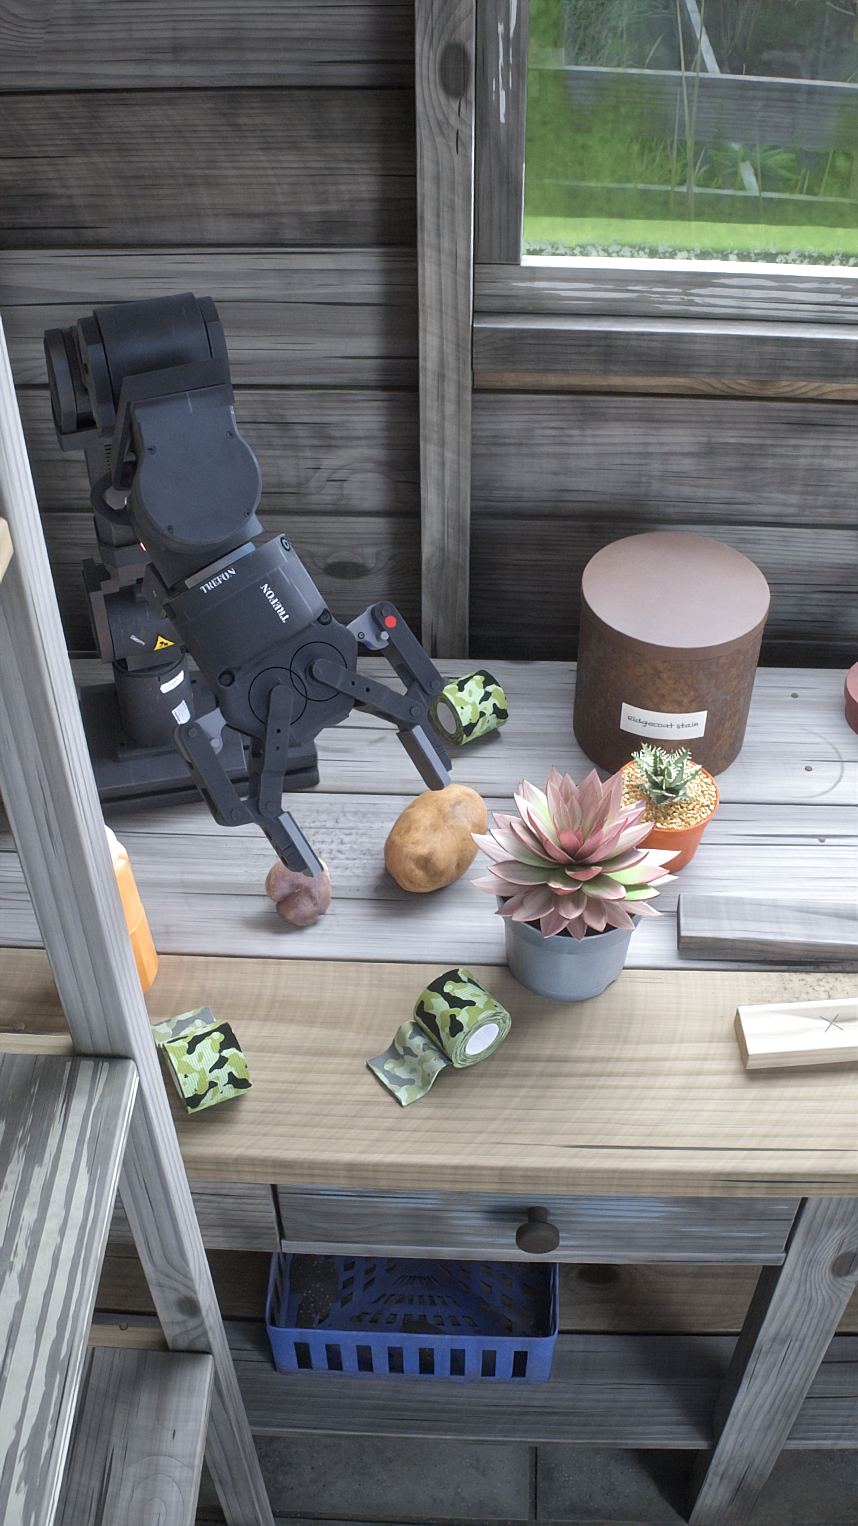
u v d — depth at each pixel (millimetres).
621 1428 1553
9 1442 671
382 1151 1106
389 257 1273
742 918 1238
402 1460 1756
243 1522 1357
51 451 1422
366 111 1187
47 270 1291
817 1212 1183
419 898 1284
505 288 1265
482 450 1405
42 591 639
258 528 799
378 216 1255
